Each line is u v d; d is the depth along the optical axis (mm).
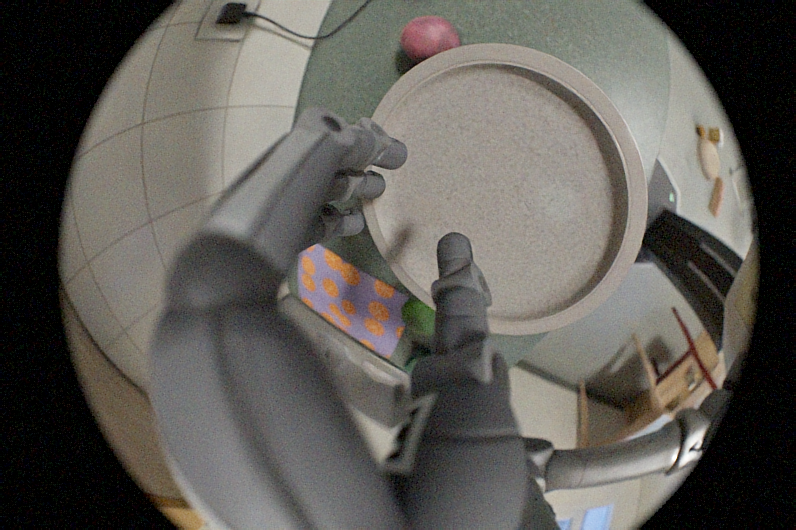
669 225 395
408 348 461
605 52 93
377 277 407
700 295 179
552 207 144
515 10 118
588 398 1175
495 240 186
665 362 772
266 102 255
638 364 937
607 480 85
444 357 55
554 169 129
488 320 214
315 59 256
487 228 185
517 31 139
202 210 250
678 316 596
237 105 210
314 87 286
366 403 873
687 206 456
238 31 106
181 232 223
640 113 112
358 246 394
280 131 321
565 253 153
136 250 140
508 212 167
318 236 94
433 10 159
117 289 105
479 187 171
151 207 150
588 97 79
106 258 78
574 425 964
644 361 686
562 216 142
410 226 231
